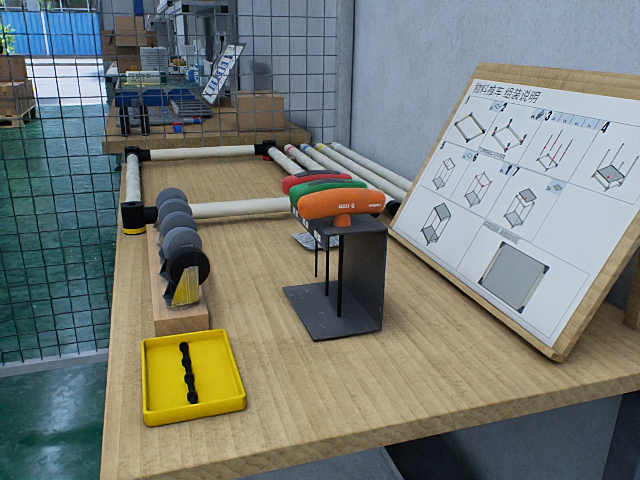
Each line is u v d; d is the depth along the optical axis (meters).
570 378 0.556
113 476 0.427
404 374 0.560
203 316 0.627
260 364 0.574
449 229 0.809
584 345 0.616
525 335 0.608
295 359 0.584
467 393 0.531
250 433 0.475
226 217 1.034
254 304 0.702
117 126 2.019
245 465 0.455
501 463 1.045
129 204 0.940
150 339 0.590
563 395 0.544
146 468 0.436
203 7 3.393
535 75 0.770
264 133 1.917
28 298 2.295
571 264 0.604
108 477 0.426
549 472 0.913
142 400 0.516
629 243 0.554
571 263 0.604
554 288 0.611
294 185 0.658
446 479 1.061
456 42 1.054
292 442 0.465
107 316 2.155
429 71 1.161
